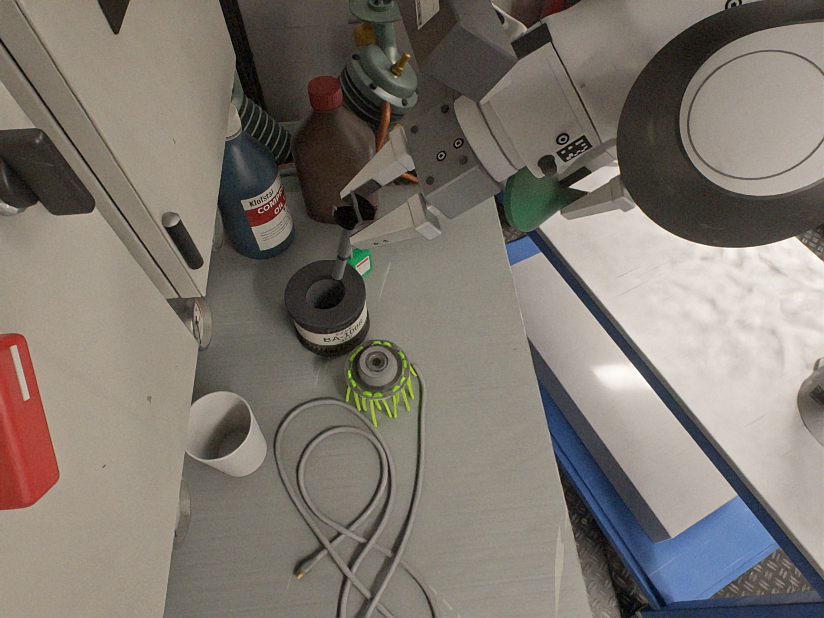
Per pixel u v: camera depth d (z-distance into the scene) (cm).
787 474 72.9
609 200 47.5
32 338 20.1
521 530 57.9
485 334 70.7
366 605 54.1
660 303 87.4
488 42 26.3
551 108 31.4
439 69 27.0
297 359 68.6
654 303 87.4
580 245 93.6
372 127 111.3
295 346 69.6
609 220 96.7
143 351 29.1
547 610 54.0
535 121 31.9
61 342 21.8
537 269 147.7
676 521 113.3
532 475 61.0
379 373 58.8
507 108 32.0
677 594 114.9
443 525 58.2
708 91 20.6
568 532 57.9
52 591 20.1
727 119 20.3
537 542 57.3
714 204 21.6
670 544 120.1
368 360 59.7
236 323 71.3
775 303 87.5
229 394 55.7
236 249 77.9
